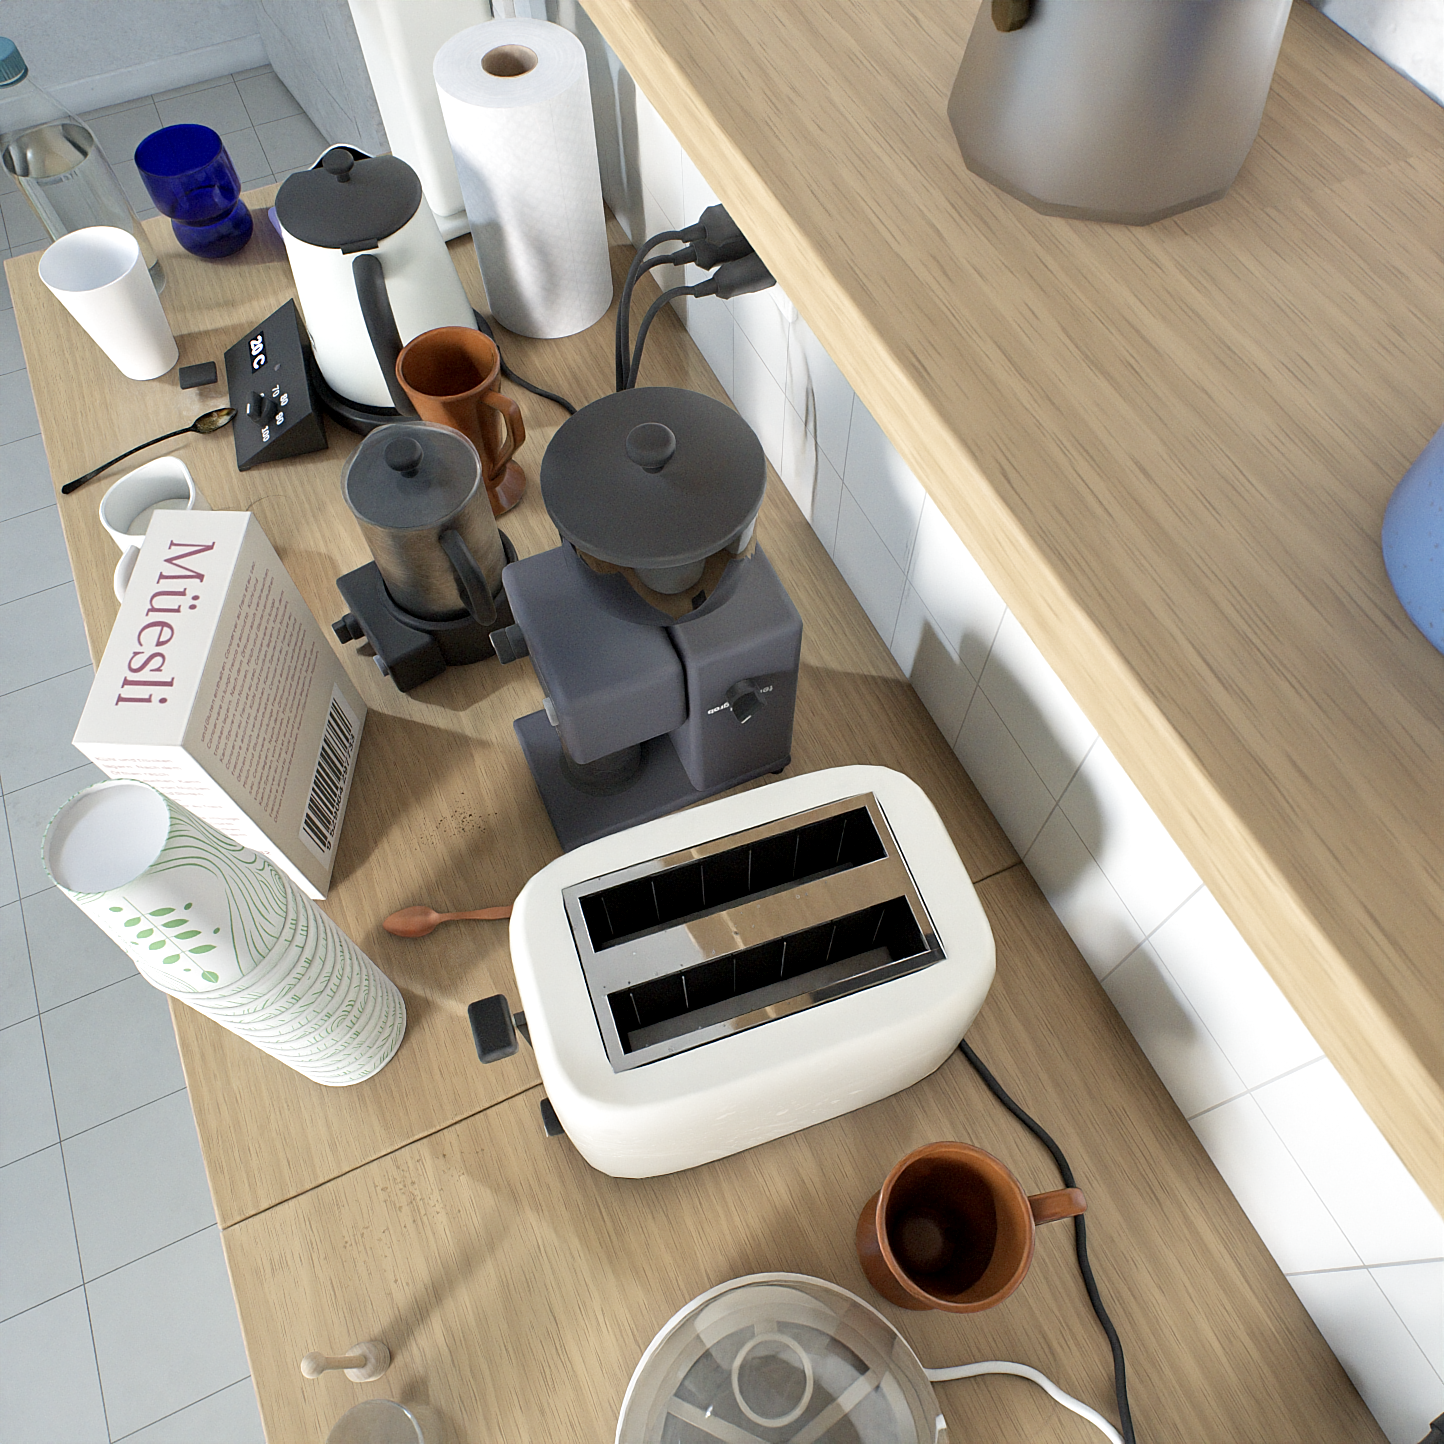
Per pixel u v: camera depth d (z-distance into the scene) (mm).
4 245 2500
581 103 908
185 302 1104
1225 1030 636
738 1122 614
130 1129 1592
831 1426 605
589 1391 657
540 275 1010
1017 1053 748
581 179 954
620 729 690
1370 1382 635
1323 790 223
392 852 822
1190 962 644
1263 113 328
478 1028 597
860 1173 713
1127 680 237
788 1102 613
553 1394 657
